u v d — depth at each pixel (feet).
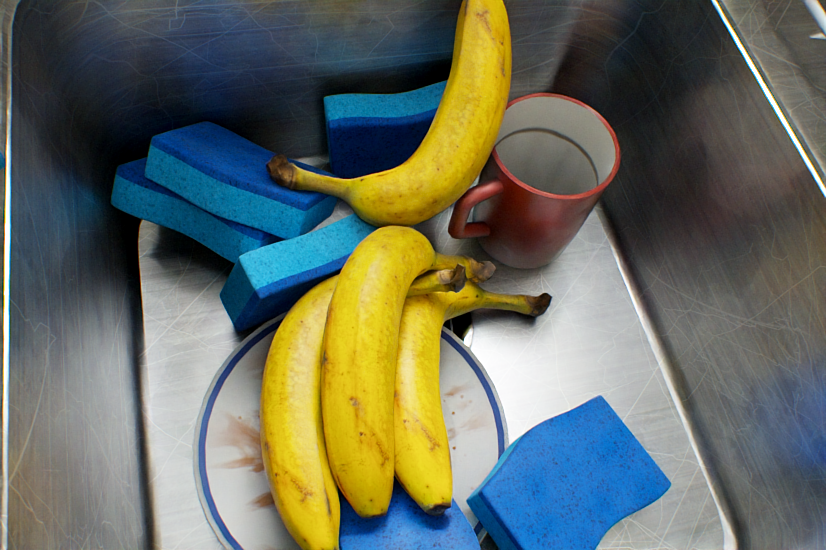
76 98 1.347
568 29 1.603
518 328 1.598
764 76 1.234
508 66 1.392
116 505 1.176
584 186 1.620
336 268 1.383
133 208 1.457
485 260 1.670
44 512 0.898
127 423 1.328
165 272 1.573
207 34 1.401
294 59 1.500
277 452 1.219
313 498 1.184
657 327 1.614
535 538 1.258
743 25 1.284
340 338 1.208
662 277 1.573
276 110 1.604
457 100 1.351
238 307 1.391
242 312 1.384
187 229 1.463
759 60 1.247
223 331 1.524
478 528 1.335
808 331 1.201
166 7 1.333
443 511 1.244
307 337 1.306
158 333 1.507
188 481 1.376
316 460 1.212
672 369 1.575
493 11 1.375
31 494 0.872
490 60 1.357
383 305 1.234
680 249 1.501
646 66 1.534
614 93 1.651
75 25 1.281
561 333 1.603
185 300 1.547
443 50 1.576
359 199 1.360
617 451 1.379
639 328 1.629
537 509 1.282
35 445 0.910
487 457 1.410
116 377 1.315
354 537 1.237
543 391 1.535
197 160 1.367
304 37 1.461
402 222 1.374
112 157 1.506
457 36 1.393
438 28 1.523
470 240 1.691
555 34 1.611
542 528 1.269
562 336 1.600
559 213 1.443
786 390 1.265
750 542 1.390
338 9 1.425
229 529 1.296
